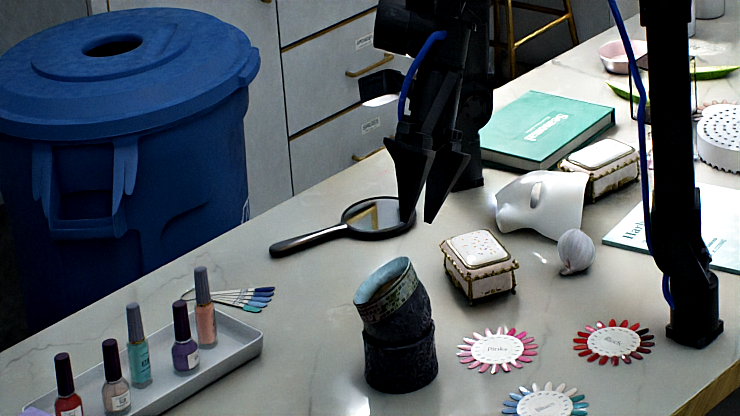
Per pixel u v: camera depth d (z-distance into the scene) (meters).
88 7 3.710
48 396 1.998
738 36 2.897
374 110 4.418
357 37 4.326
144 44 3.312
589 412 1.881
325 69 4.261
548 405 1.898
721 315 2.043
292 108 4.199
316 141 4.280
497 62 5.319
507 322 2.084
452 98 1.943
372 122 4.420
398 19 1.934
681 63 1.884
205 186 3.220
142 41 3.348
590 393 1.916
